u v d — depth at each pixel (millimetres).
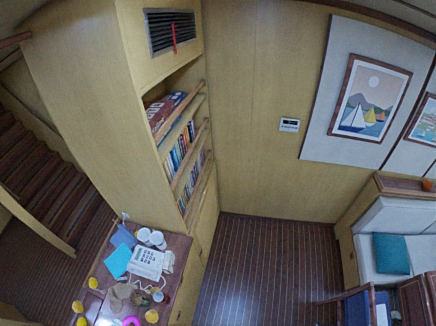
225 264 1713
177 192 903
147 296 796
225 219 2089
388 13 513
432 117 780
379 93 833
